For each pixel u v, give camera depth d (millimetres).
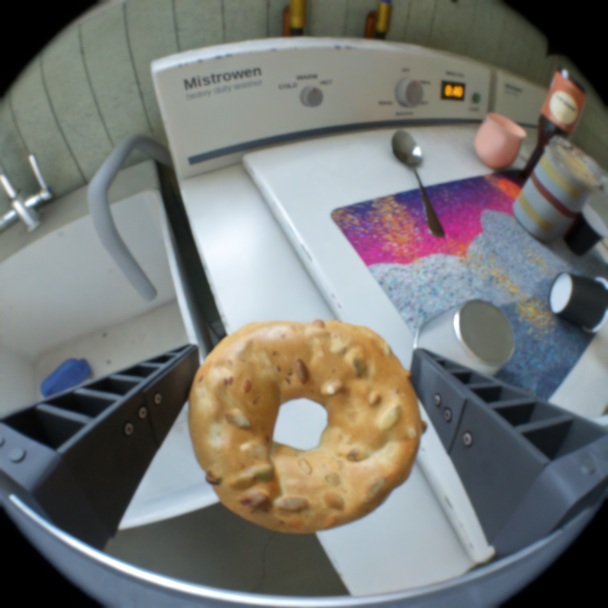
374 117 410
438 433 81
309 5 349
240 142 357
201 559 754
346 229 279
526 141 537
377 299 240
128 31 266
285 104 346
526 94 486
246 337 99
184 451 504
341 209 294
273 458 91
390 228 283
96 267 496
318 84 342
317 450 97
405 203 307
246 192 341
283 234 306
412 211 300
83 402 62
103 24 223
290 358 95
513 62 565
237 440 86
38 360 566
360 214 292
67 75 266
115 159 341
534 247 288
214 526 830
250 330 101
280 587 716
